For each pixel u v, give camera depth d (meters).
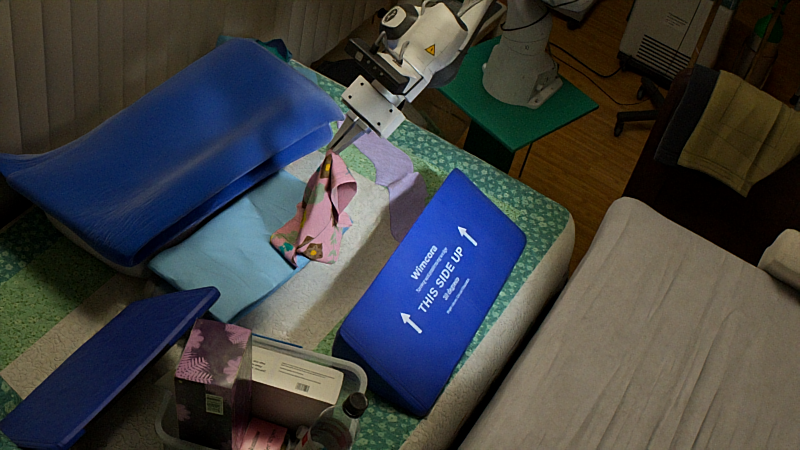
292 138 2.012
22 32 1.864
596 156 3.272
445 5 1.713
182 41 2.324
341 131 1.788
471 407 1.934
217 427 1.513
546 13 2.189
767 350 1.873
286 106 2.065
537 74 2.277
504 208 2.113
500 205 2.119
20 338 1.872
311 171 2.185
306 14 2.782
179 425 1.546
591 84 3.549
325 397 1.580
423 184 2.151
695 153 2.117
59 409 1.587
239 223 1.951
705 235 2.296
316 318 1.908
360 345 1.747
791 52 3.770
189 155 1.981
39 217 2.074
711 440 1.729
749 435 1.732
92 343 1.787
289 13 2.681
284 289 1.957
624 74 3.600
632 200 2.178
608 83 3.557
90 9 1.986
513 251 1.988
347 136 1.781
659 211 2.357
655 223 2.127
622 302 1.966
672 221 2.345
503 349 1.907
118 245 1.792
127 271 1.939
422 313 1.830
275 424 1.659
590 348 1.886
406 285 1.847
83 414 1.513
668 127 2.159
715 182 2.151
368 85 1.768
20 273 1.978
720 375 1.833
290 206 1.983
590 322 1.931
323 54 2.996
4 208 2.111
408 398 1.736
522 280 1.971
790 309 1.950
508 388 1.852
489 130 2.271
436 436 1.761
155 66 2.290
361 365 1.755
